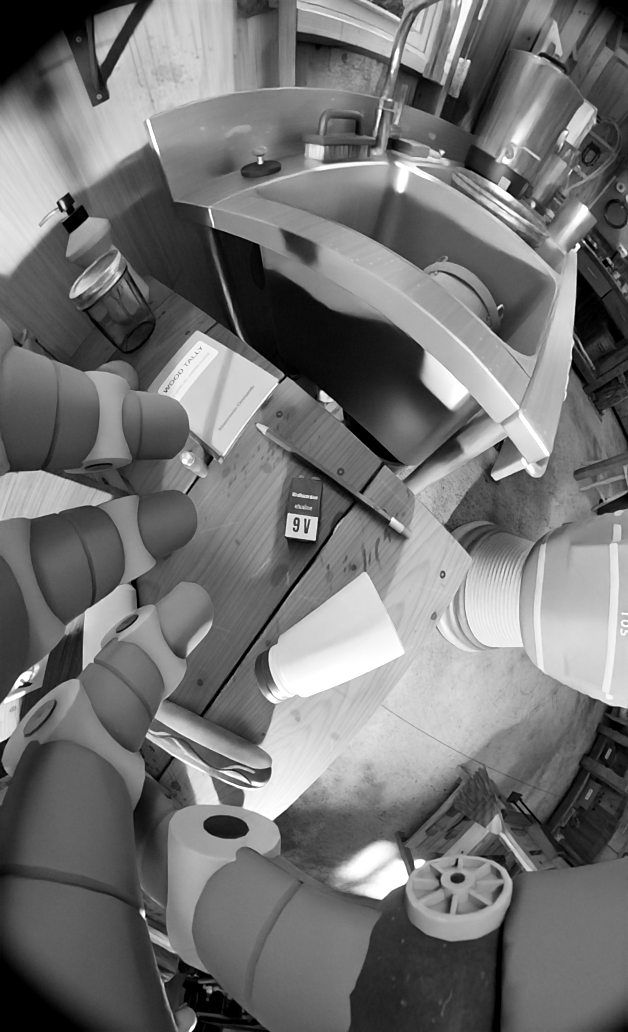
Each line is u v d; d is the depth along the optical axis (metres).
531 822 0.511
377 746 0.926
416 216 0.296
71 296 0.071
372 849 0.821
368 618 0.130
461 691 1.022
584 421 1.493
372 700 0.179
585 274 0.826
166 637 0.059
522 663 1.099
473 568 0.813
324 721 0.171
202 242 0.196
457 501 1.123
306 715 0.169
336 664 0.128
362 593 0.140
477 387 0.159
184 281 0.296
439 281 0.308
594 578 0.365
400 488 0.203
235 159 0.126
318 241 0.134
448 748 0.975
